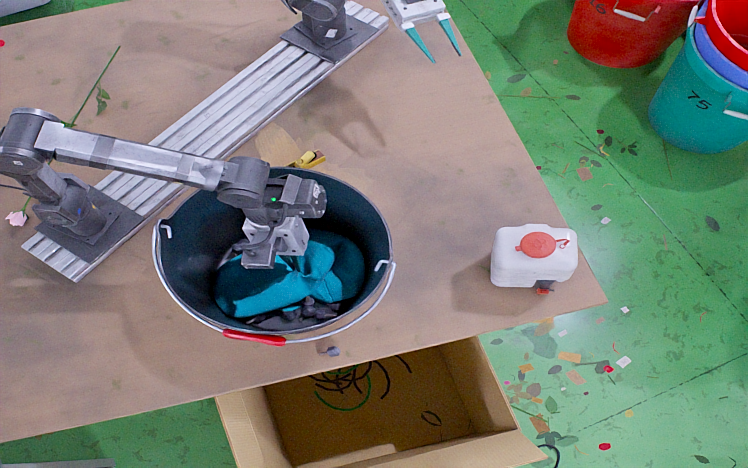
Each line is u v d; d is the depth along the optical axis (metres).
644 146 2.306
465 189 1.395
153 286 1.301
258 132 1.435
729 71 1.813
